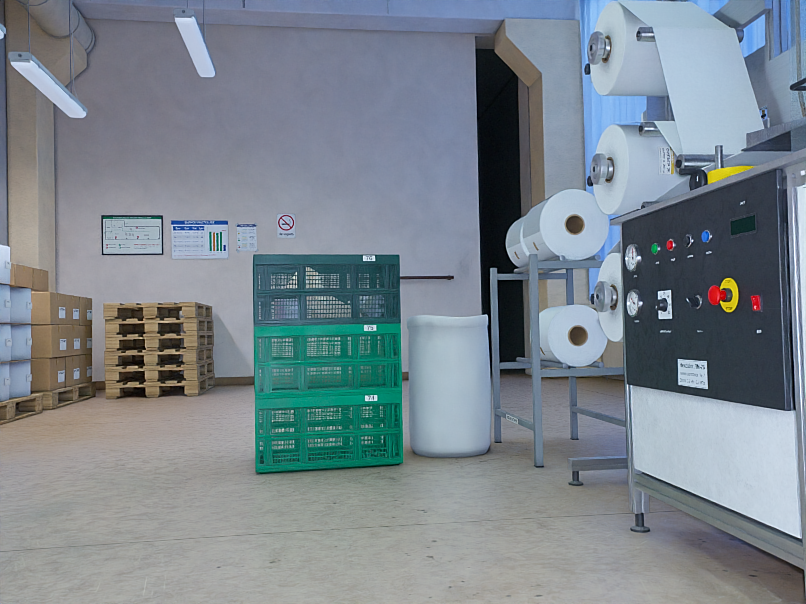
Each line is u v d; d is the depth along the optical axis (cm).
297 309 306.0
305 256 306.7
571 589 161.9
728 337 156.1
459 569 176.5
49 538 213.8
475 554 187.8
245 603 157.9
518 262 362.2
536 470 295.5
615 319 251.2
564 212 313.0
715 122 210.4
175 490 273.7
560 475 284.8
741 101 214.5
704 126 209.4
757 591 159.6
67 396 646.4
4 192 743.9
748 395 149.5
